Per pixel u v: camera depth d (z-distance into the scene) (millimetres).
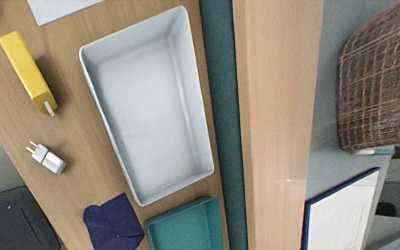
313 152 349
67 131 301
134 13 264
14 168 1040
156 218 371
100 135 314
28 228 942
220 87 309
